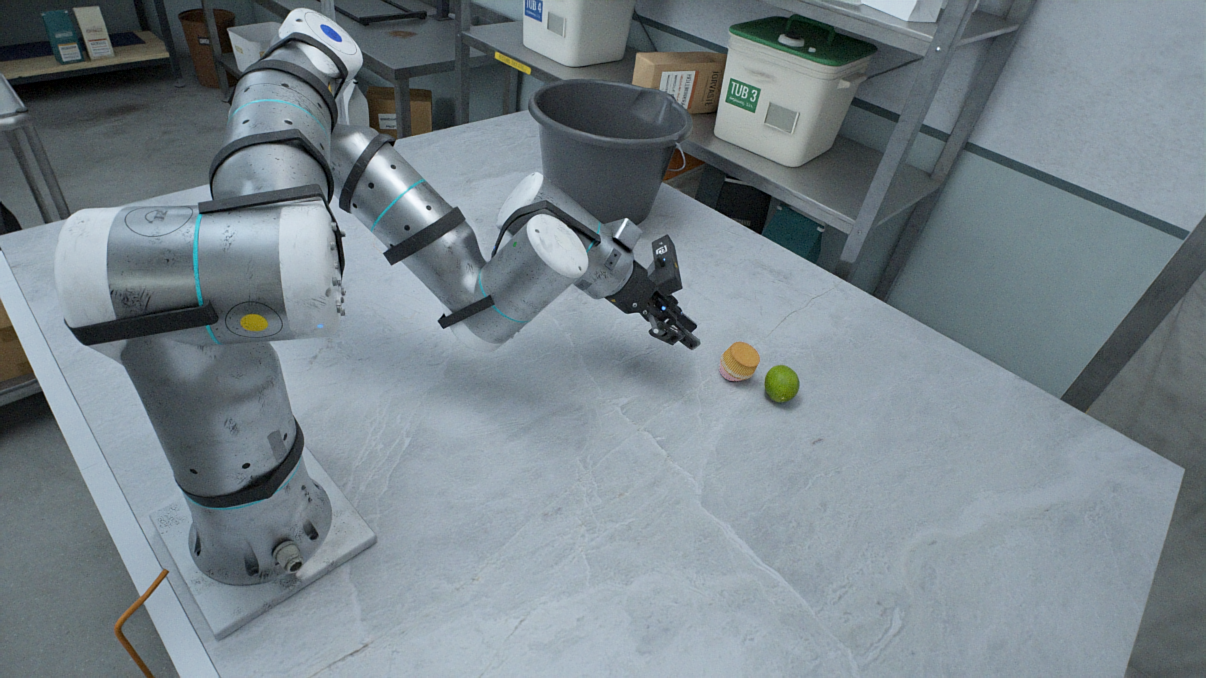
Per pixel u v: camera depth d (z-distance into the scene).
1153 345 2.927
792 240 1.680
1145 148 1.341
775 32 1.537
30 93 3.487
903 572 0.861
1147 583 0.893
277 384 0.632
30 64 3.301
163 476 0.833
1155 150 1.331
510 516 0.855
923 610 0.821
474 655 0.712
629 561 0.826
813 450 1.014
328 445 0.906
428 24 2.651
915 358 1.231
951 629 0.805
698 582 0.815
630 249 0.962
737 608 0.794
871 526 0.914
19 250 1.147
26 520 1.619
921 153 1.672
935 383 1.180
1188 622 1.810
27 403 1.898
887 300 1.895
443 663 0.701
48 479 1.716
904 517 0.933
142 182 2.918
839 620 0.797
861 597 0.825
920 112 1.214
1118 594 0.873
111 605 1.489
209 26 3.419
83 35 3.353
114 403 0.913
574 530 0.851
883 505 0.946
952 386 1.179
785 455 0.998
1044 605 0.847
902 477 0.993
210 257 0.504
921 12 1.236
